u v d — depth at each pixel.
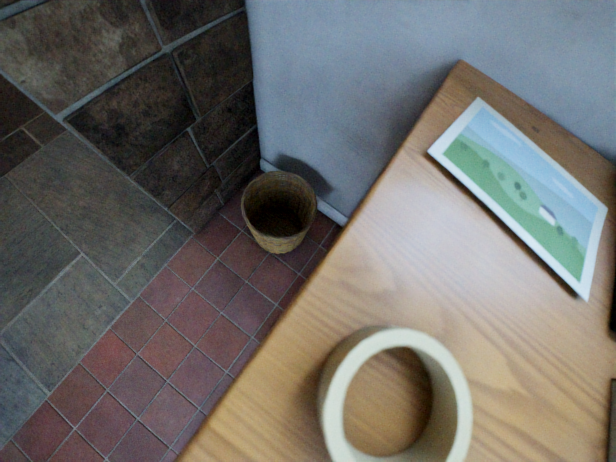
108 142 0.368
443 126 0.220
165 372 0.717
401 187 0.187
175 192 0.615
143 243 0.844
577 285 0.175
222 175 0.784
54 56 0.245
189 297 0.807
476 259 0.175
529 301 0.170
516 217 0.190
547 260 0.179
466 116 0.230
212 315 0.799
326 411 0.108
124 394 0.677
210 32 0.398
